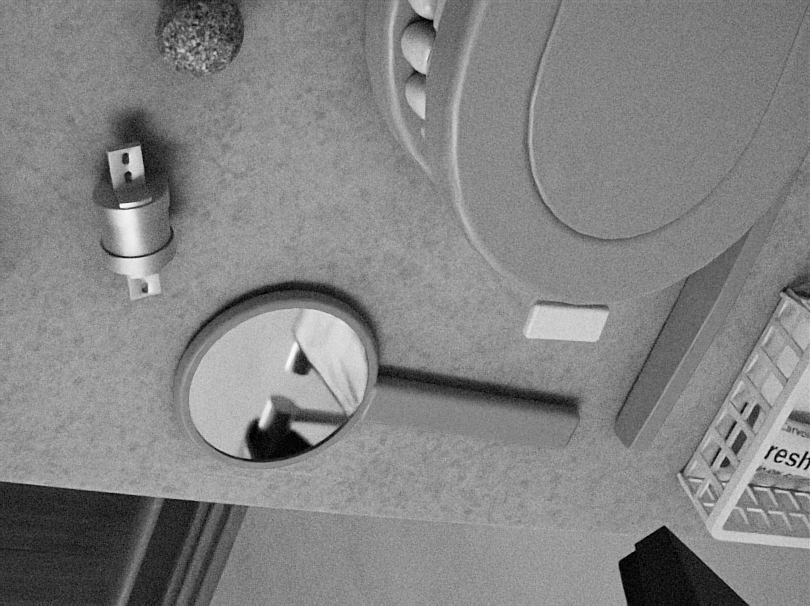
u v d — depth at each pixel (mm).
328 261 652
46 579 1837
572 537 1138
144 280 606
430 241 665
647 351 744
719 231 590
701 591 107
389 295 672
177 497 691
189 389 650
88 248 608
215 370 651
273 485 706
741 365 773
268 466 687
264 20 583
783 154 581
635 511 802
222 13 548
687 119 556
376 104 620
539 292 576
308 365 667
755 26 545
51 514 1788
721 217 587
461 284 683
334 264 654
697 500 780
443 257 672
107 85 574
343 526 1452
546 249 565
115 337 634
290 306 646
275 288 650
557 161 546
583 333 595
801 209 731
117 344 637
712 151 568
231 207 621
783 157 582
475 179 538
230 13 550
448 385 711
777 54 555
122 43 567
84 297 619
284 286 651
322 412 683
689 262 593
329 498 722
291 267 647
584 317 590
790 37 553
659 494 802
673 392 731
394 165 638
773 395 789
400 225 655
